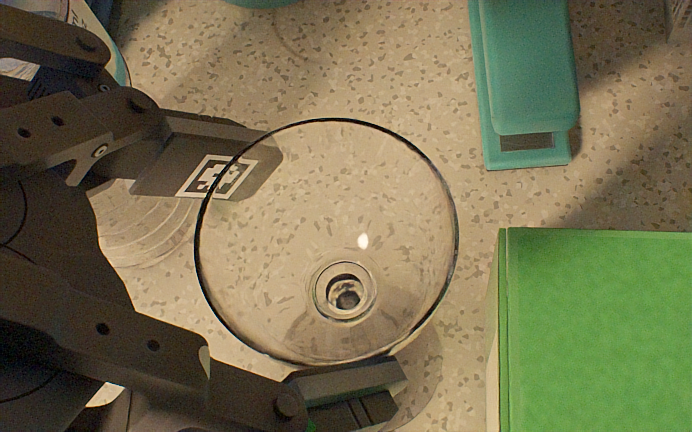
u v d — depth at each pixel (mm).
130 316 145
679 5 353
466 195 351
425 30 385
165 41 393
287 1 388
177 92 382
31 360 134
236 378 158
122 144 187
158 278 347
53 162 163
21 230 150
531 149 347
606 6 382
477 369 322
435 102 370
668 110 359
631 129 357
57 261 151
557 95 316
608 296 250
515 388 242
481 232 344
